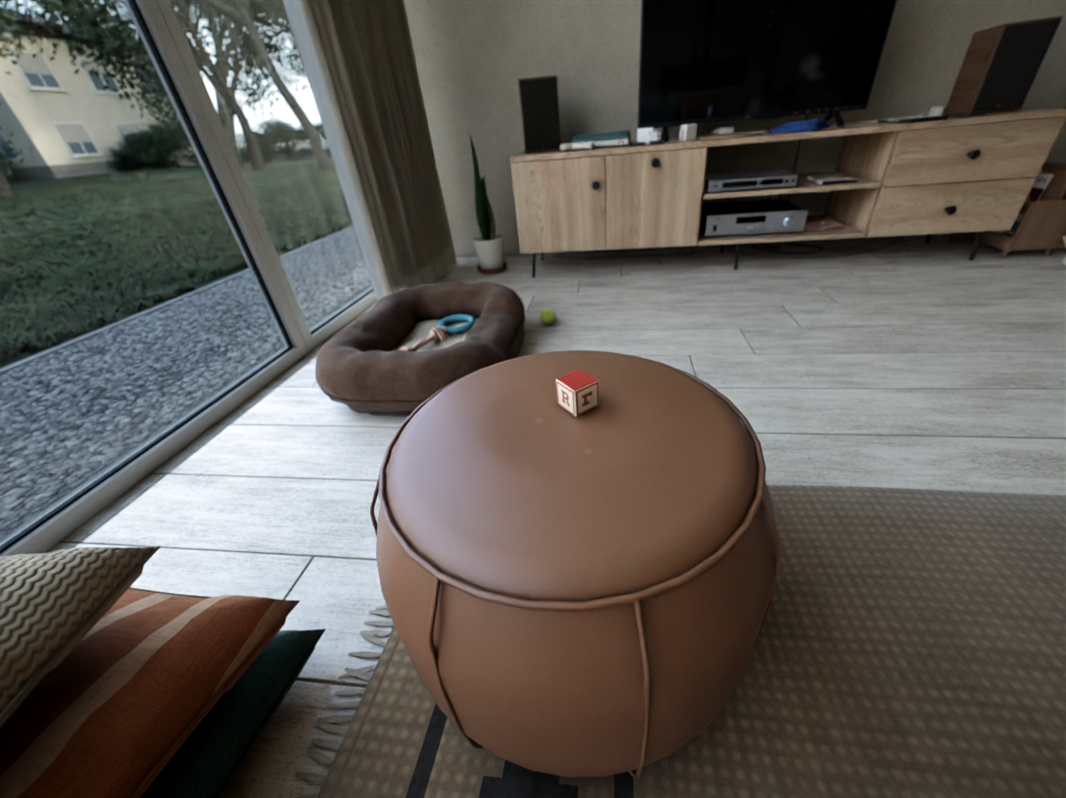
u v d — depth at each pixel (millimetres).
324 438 1140
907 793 478
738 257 2033
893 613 641
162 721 417
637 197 1889
